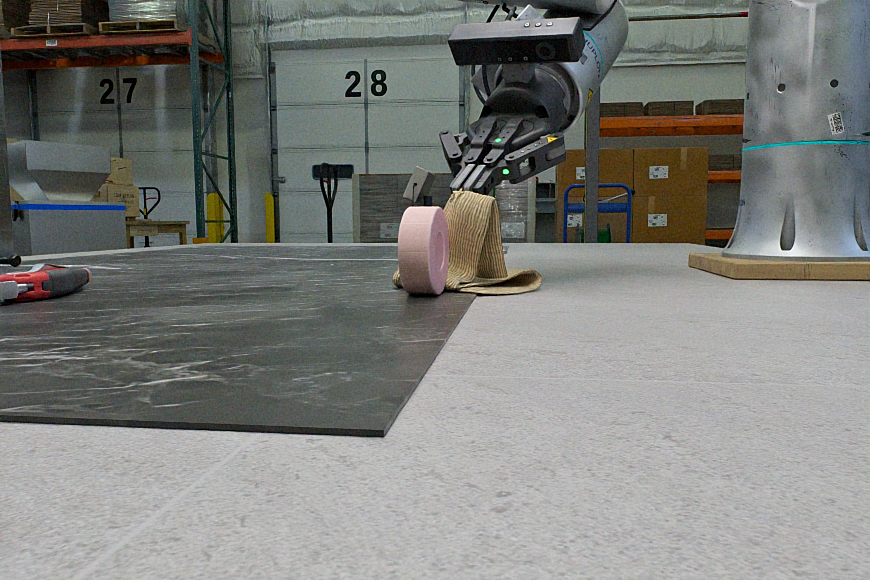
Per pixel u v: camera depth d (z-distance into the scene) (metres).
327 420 0.197
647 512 0.139
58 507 0.143
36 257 1.154
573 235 5.751
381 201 4.456
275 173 9.745
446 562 0.119
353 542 0.127
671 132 8.880
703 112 8.169
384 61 9.393
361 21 9.357
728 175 8.040
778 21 0.693
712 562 0.119
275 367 0.268
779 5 0.691
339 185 9.648
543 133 0.611
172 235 10.041
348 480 0.157
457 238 0.561
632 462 0.168
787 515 0.137
